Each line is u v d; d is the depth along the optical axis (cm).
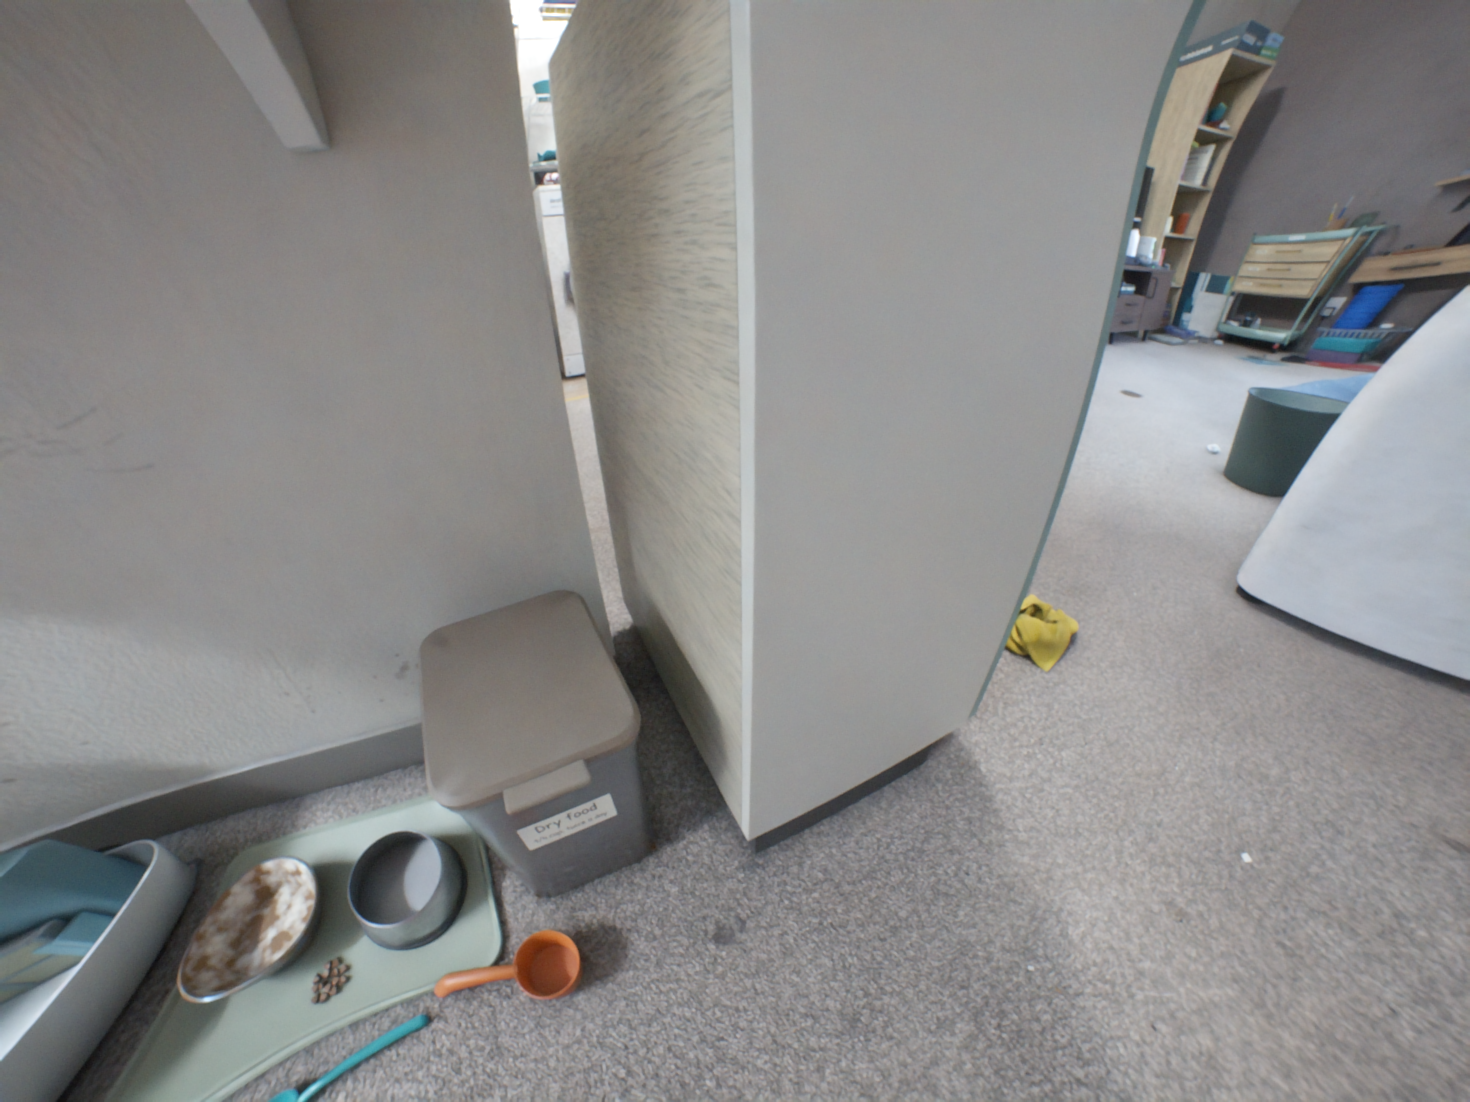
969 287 27.4
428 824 56.8
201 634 44.6
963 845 52.5
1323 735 56.2
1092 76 23.4
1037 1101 32.1
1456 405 54.9
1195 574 89.8
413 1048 36.2
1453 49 236.4
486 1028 38.0
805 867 52.4
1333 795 49.7
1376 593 63.7
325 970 40.8
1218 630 75.7
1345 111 257.7
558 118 46.6
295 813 56.4
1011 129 23.2
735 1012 39.8
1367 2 250.2
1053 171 25.7
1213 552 95.5
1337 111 259.6
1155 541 101.0
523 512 55.6
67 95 25.7
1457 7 235.5
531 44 204.3
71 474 33.5
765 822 50.4
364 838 54.3
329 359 39.9
